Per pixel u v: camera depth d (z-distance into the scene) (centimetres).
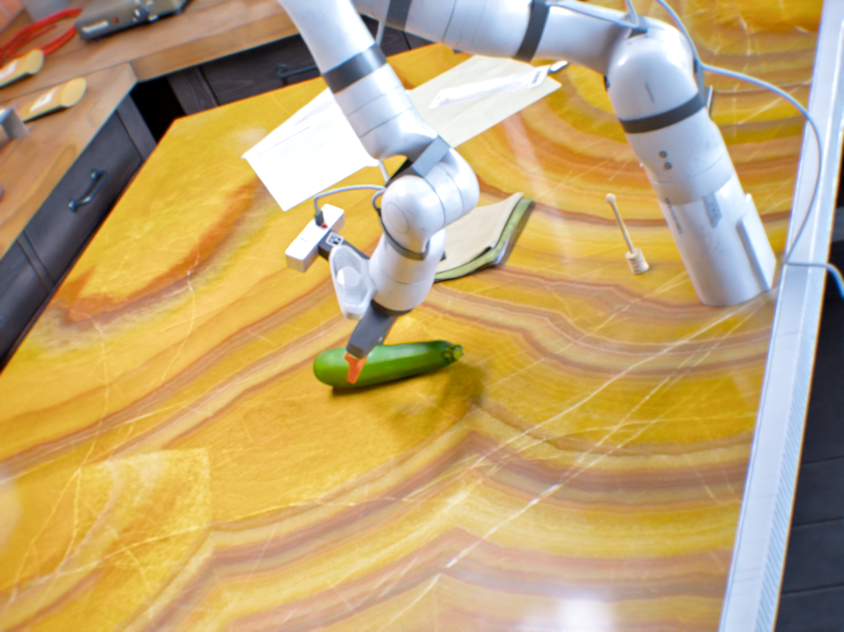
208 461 233.7
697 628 170.7
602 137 261.8
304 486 219.5
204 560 215.4
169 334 268.2
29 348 285.1
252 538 215.0
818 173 210.2
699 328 211.8
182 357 260.5
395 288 211.0
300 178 294.3
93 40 366.7
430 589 192.9
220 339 260.1
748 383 199.0
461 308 238.7
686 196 205.9
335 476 218.5
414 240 200.2
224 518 221.1
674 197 206.6
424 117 293.4
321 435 227.5
